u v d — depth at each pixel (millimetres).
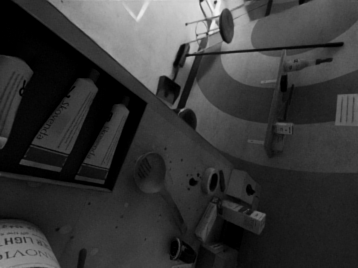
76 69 231
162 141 384
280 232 899
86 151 252
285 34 1380
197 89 1730
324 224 816
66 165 233
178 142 431
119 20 1196
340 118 944
